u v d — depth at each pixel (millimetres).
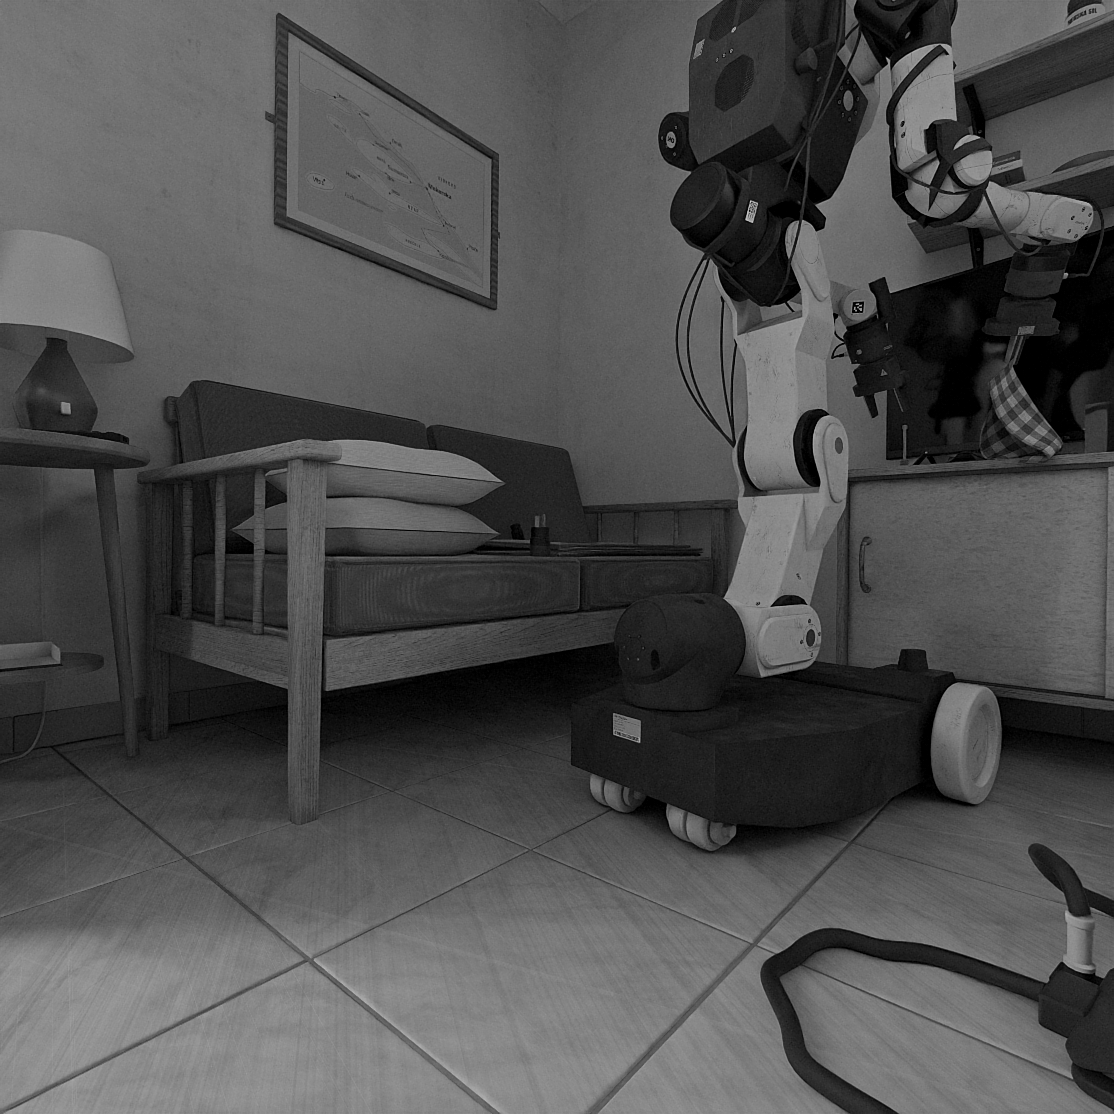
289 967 665
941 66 1050
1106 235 1335
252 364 1687
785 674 1130
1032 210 1130
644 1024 590
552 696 1896
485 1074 532
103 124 1437
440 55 2138
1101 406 1256
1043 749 1436
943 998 629
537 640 1392
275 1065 538
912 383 1637
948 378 1571
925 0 1022
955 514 1397
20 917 746
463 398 2227
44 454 1122
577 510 2333
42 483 1333
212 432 1430
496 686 2023
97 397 1434
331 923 742
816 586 1936
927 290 1611
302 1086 518
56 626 1383
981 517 1366
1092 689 1247
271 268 1722
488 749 1390
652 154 2319
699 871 872
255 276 1691
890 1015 605
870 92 1163
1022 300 1245
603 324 2456
